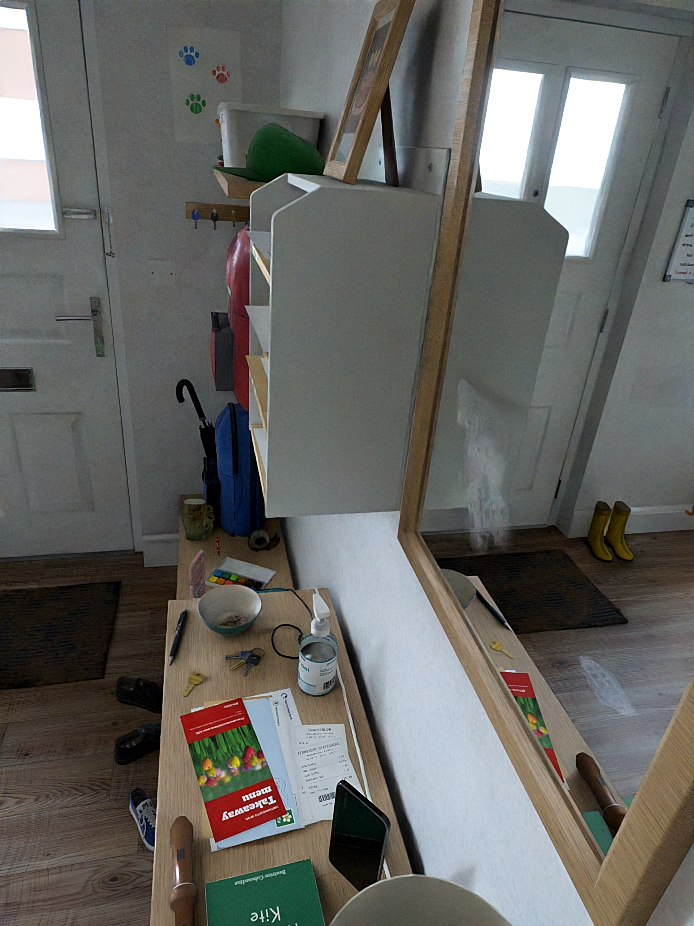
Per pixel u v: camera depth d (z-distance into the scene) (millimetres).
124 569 2489
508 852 551
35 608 2238
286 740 913
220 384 1377
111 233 2006
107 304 2108
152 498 2386
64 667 1999
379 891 441
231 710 951
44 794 1624
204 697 975
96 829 1553
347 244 645
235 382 1375
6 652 2042
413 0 613
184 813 805
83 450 2345
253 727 927
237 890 705
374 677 985
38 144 1858
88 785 1656
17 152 1856
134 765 1719
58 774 1677
